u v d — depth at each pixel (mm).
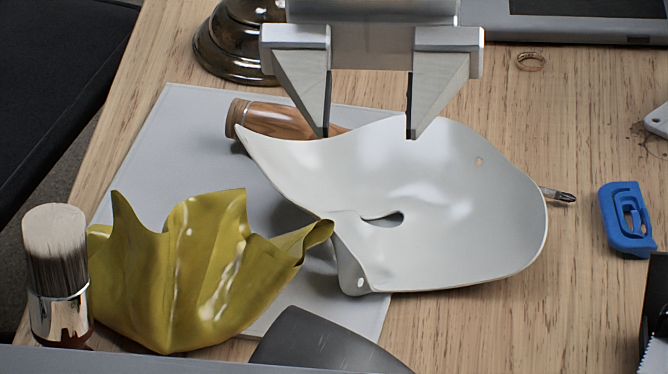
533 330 1030
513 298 1054
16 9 1866
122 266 1011
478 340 1022
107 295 1012
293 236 1028
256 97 1220
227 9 1253
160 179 1141
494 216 1093
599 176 1155
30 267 934
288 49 742
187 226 1030
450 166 1119
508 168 1104
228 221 1015
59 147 1718
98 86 1787
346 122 1197
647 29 1276
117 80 1242
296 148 1124
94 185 1140
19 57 1793
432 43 737
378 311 1037
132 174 1145
